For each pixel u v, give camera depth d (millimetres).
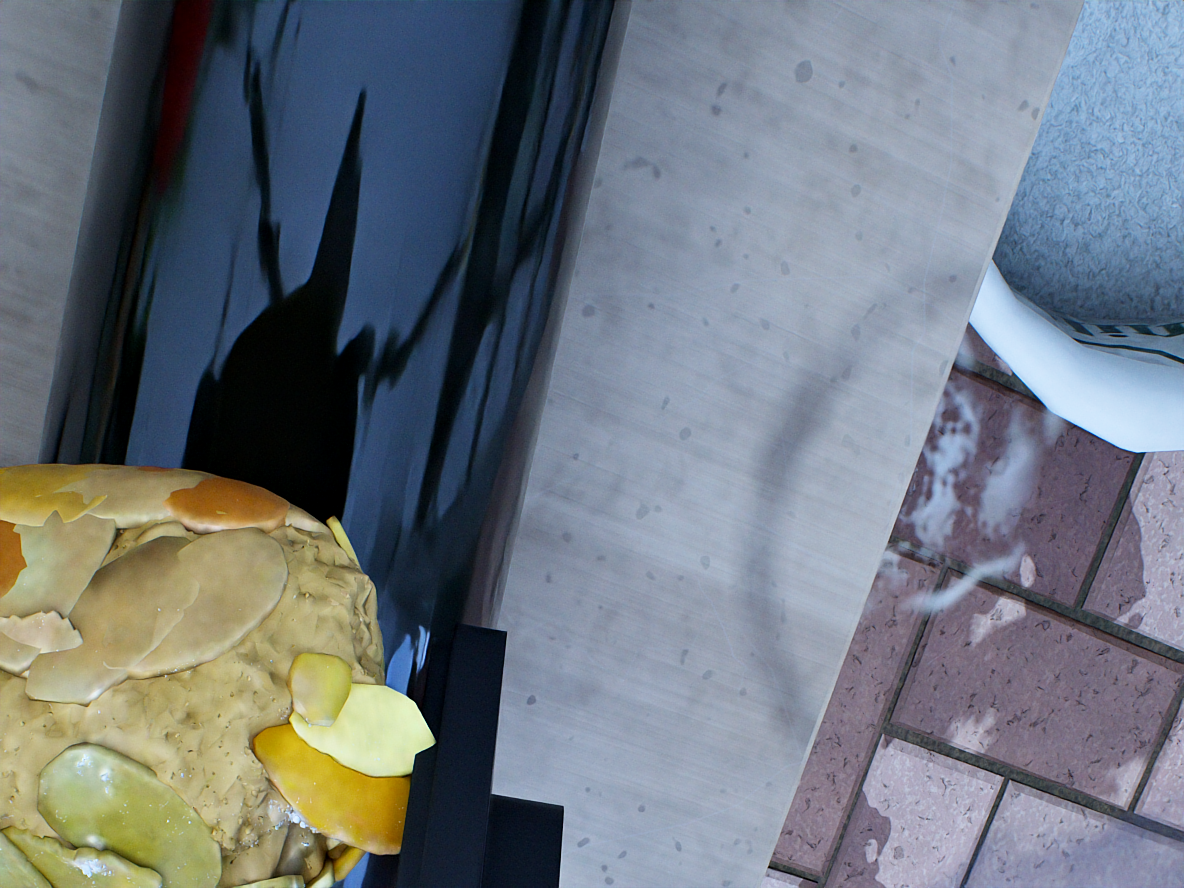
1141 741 1389
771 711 326
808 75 280
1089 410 841
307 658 156
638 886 337
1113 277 939
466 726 163
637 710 322
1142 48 895
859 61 280
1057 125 903
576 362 294
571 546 308
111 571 159
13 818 153
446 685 167
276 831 158
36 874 156
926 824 1394
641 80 277
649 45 275
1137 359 884
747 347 297
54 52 264
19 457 289
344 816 158
